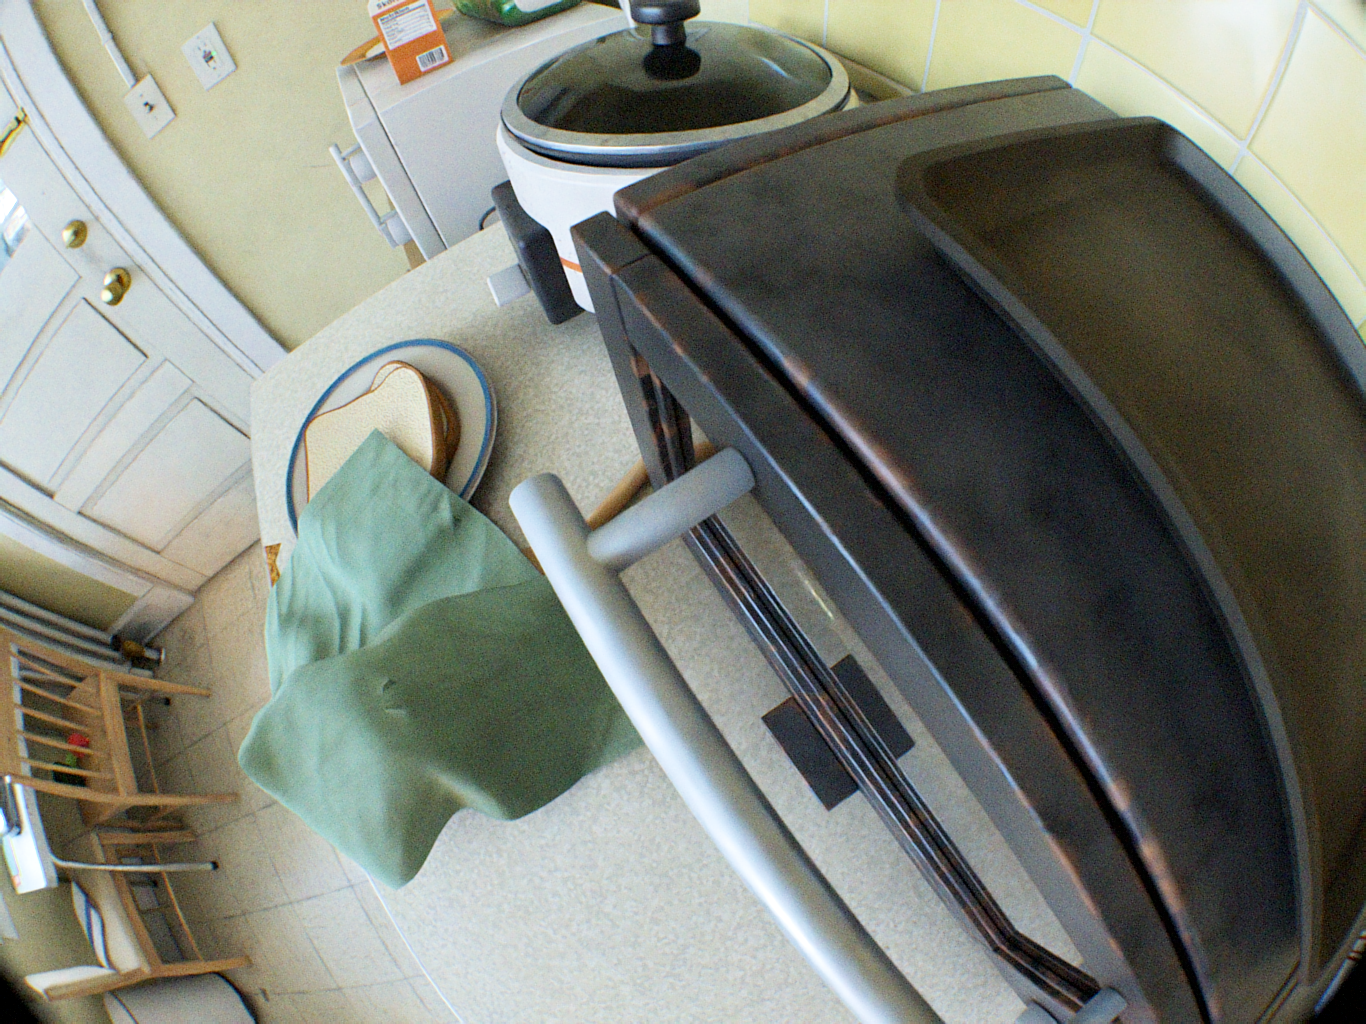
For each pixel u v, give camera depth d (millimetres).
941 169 93
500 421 353
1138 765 54
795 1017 174
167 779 1006
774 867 67
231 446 1068
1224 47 81
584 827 238
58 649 751
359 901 887
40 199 308
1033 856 62
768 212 112
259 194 687
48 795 559
